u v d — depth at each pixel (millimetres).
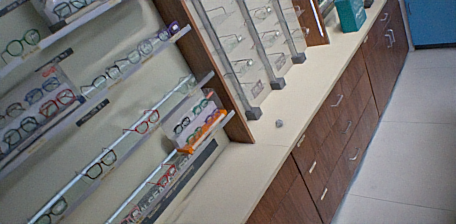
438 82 2765
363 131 2393
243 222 1429
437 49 3153
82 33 1320
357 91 2299
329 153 2017
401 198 2055
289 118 1891
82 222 1336
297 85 2160
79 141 1322
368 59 2431
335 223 2131
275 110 2028
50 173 1244
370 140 2592
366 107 2424
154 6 1561
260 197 1513
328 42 2442
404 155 2321
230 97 1688
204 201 1630
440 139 2275
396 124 2605
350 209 2166
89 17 1162
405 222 1909
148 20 1539
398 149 2391
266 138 1830
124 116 1461
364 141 2411
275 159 1652
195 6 1734
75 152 1312
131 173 1493
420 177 2110
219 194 1623
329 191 2028
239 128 1818
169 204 1650
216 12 1855
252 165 1692
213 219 1504
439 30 2992
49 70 1090
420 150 2287
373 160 2415
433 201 1923
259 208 1525
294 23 2435
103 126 1393
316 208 1926
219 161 1848
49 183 1241
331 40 2488
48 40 1065
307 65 2329
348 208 2180
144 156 1540
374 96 2535
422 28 3088
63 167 1279
